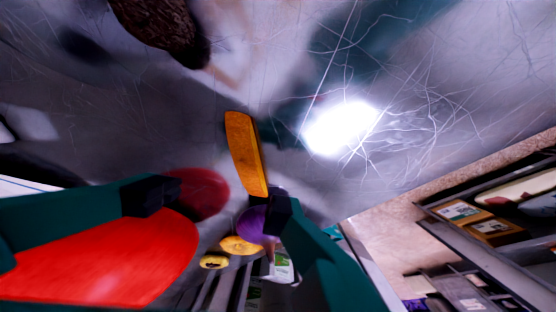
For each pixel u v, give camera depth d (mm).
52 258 84
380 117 107
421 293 2137
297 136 118
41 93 103
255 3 74
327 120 109
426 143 118
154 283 108
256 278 675
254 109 106
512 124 107
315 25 78
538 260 844
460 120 106
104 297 87
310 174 142
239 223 135
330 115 107
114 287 90
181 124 114
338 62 88
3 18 80
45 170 149
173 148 128
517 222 1048
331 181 147
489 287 1829
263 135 118
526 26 76
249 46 84
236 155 103
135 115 111
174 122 114
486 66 87
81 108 109
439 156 125
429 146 120
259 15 76
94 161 140
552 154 909
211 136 120
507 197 955
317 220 189
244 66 90
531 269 889
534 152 975
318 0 73
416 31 78
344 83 94
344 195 159
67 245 90
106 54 88
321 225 196
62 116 113
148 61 90
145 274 103
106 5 76
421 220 1480
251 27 79
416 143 119
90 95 103
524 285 871
